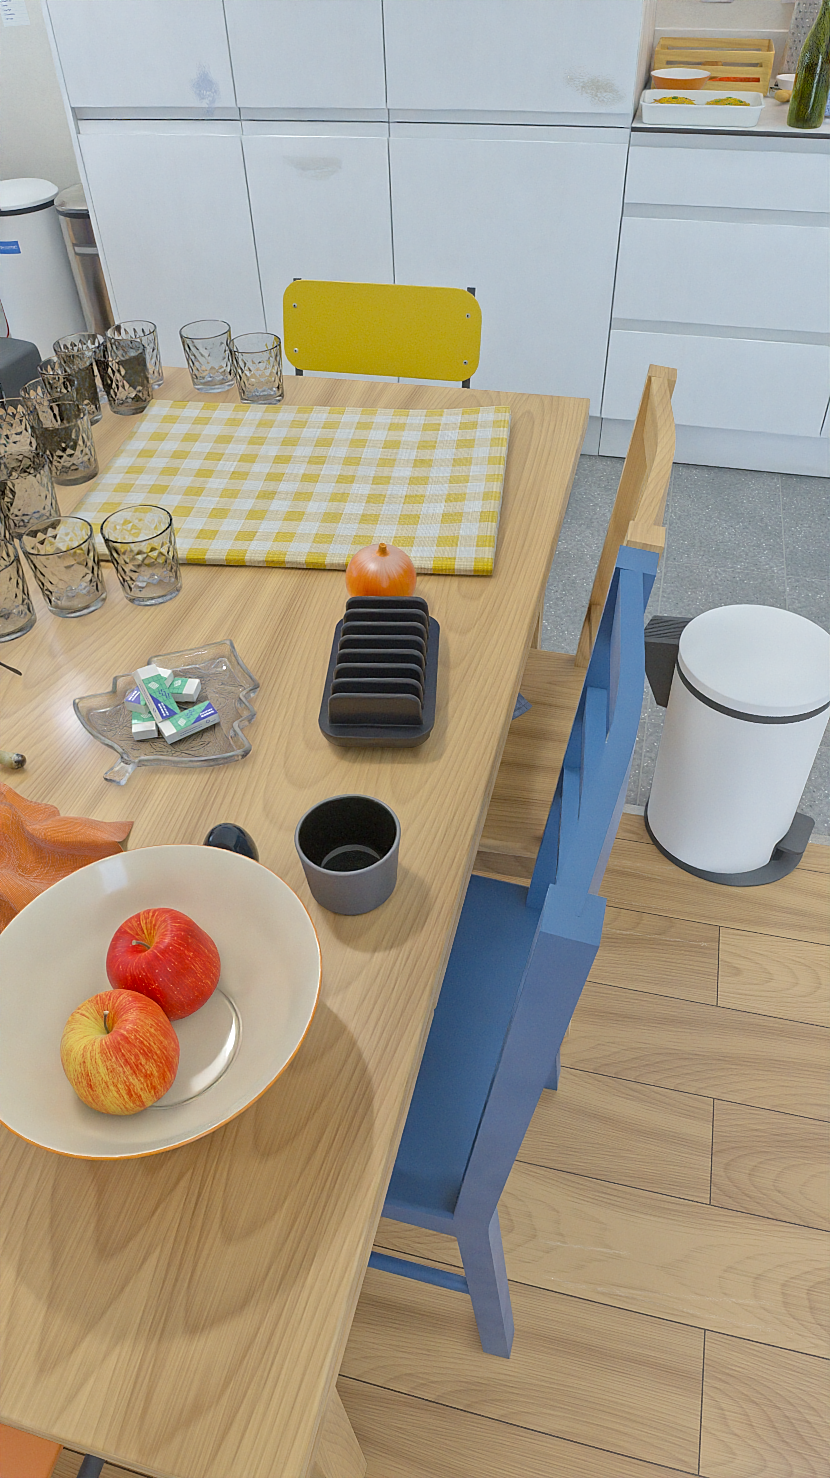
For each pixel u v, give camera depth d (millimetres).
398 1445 1120
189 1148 646
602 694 873
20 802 878
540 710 1389
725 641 1522
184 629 1072
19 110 3145
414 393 1501
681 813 1662
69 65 2407
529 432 1393
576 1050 1485
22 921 677
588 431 2827
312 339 1774
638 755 1950
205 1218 612
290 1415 532
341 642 950
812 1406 1133
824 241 2264
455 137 2323
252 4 2217
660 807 1720
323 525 1199
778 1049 1474
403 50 2209
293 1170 633
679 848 1716
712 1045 1483
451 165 2356
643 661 700
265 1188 625
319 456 1335
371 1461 1109
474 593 1104
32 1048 649
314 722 953
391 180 2414
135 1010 623
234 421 1421
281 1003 672
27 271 3145
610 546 1300
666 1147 1370
